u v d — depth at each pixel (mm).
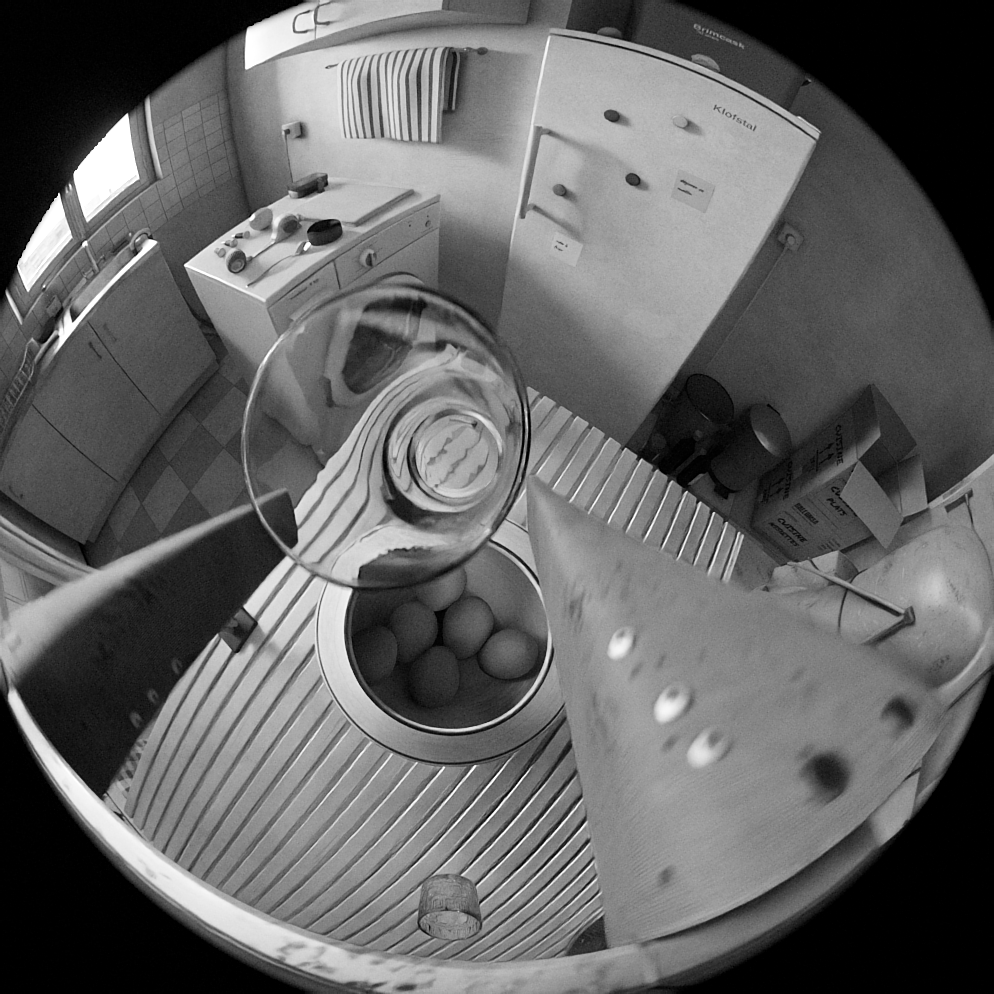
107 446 1006
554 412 628
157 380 1151
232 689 405
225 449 1386
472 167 832
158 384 1168
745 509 1521
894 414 811
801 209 620
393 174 955
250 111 704
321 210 757
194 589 63
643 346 912
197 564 66
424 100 586
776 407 1332
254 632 438
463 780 398
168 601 54
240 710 390
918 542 185
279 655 433
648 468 592
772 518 1354
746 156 346
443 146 791
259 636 437
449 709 415
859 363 869
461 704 423
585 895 316
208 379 1515
